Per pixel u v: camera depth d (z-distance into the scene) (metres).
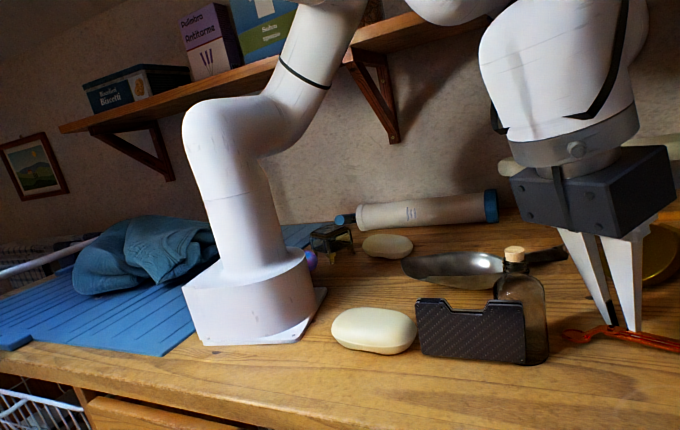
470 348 0.323
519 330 0.300
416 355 0.359
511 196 0.739
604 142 0.234
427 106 0.749
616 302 0.375
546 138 0.244
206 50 0.787
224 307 0.435
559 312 0.378
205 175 0.414
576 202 0.259
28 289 0.858
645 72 0.599
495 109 0.287
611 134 0.232
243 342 0.440
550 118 0.236
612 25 0.220
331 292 0.531
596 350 0.317
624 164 0.245
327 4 0.380
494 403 0.285
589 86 0.222
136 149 0.992
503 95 0.252
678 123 0.603
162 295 0.642
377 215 0.741
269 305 0.430
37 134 1.276
